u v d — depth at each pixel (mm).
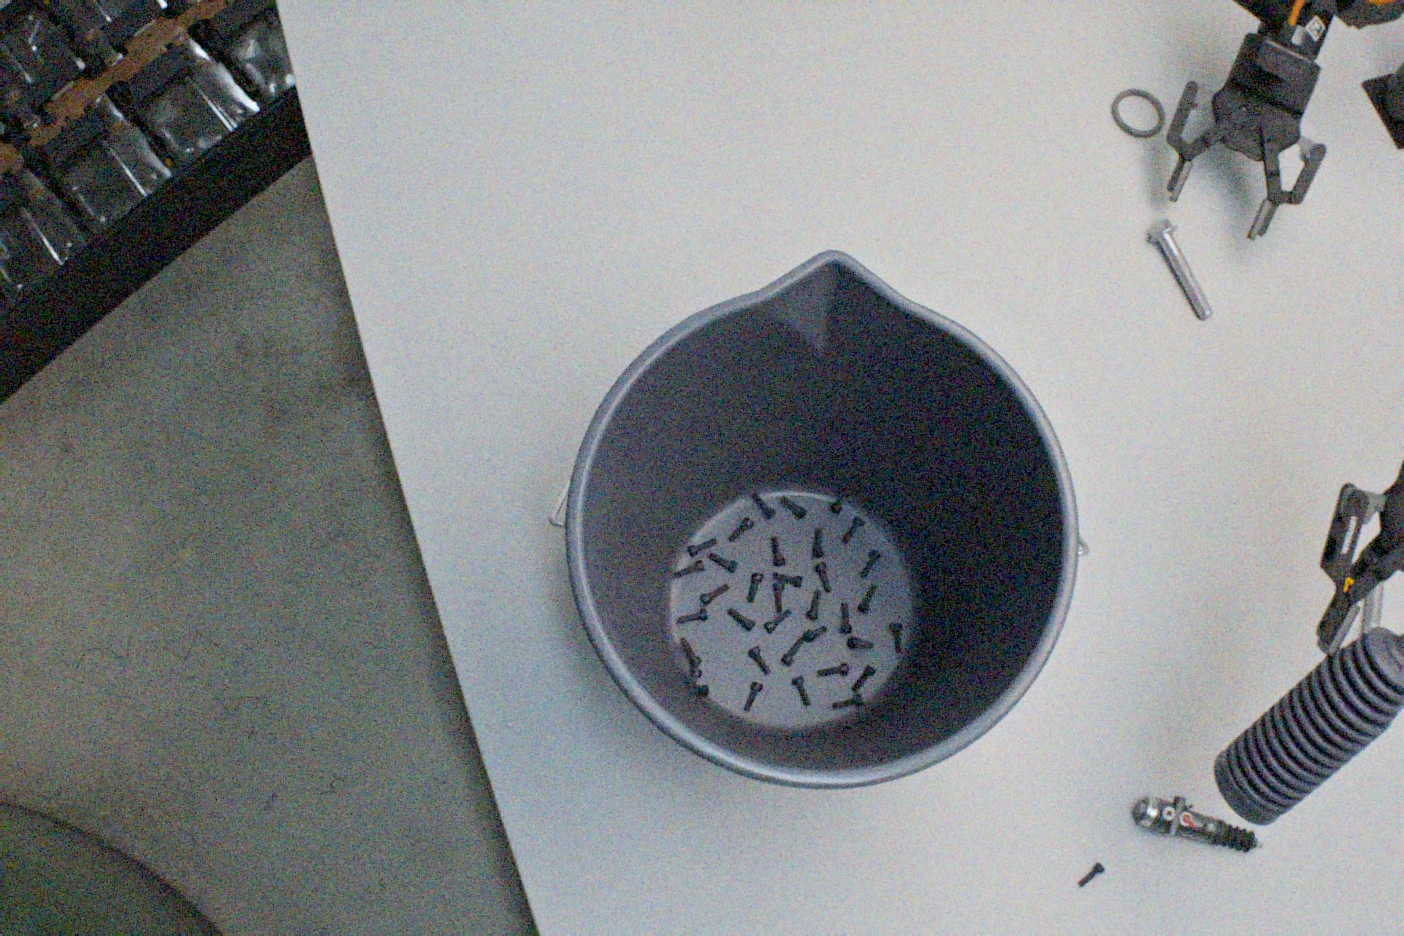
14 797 1735
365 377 1911
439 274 1152
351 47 1222
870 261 1154
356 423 1891
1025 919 995
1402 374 1124
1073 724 1039
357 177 1181
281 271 1961
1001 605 895
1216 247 1159
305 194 1998
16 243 1830
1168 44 1223
